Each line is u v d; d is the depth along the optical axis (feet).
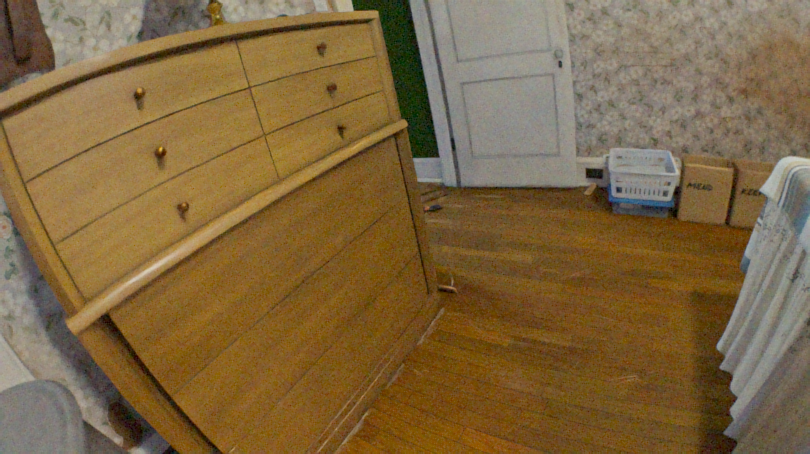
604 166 6.568
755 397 1.788
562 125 6.398
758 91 4.107
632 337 3.414
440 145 8.041
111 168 1.439
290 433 2.556
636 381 2.931
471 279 5.104
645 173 5.003
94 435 0.985
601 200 6.274
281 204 2.367
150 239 1.661
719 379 2.545
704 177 4.437
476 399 3.317
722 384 2.485
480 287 4.895
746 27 3.729
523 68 6.184
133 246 1.580
